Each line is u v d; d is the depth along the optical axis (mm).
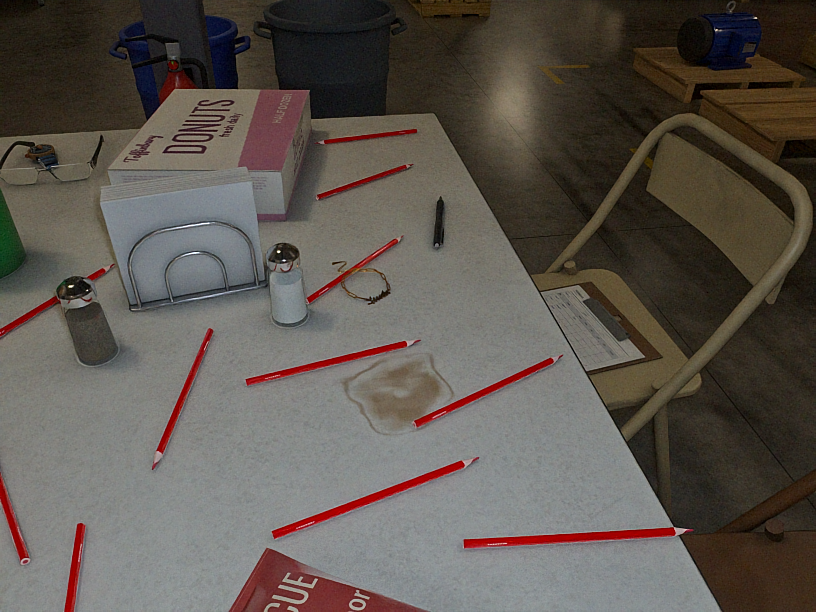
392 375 607
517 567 452
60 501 487
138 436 541
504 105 3276
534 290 721
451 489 505
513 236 2241
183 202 632
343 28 2122
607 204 1193
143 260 654
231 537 467
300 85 2278
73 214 840
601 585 442
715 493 1390
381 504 493
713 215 1035
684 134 3026
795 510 1356
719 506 1364
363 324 667
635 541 470
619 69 3819
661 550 464
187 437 542
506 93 3423
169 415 561
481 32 4422
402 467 521
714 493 1390
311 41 2161
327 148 1019
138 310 675
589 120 3137
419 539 469
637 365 1046
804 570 757
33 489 495
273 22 2179
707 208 1047
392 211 859
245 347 635
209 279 694
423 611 392
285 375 600
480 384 600
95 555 452
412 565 452
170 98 989
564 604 431
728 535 795
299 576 419
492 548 464
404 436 548
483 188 2528
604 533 468
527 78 3635
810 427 1548
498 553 461
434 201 884
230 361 618
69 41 4120
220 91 1017
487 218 849
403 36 4296
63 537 463
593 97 3407
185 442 537
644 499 500
